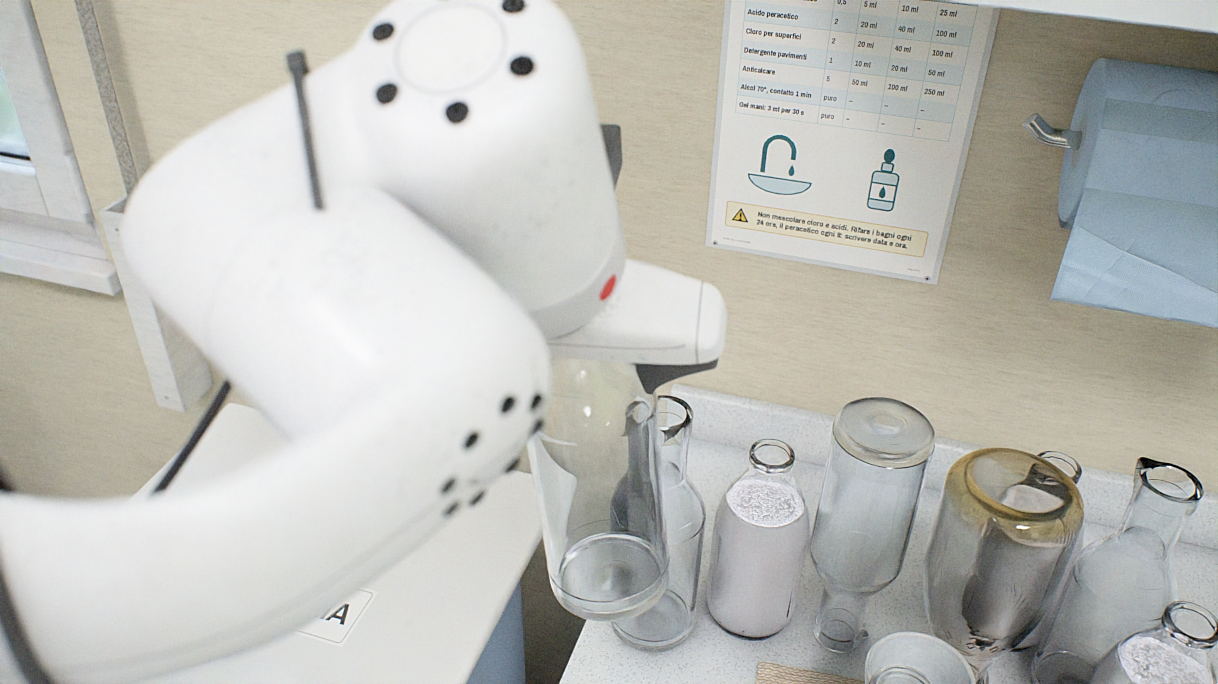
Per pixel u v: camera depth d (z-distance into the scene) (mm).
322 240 265
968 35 785
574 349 444
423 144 279
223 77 1039
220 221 271
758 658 847
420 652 892
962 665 731
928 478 1018
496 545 1003
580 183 318
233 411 1175
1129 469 957
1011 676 833
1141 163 654
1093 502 972
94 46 1038
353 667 877
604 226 354
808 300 967
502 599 946
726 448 1075
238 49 1014
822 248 928
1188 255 676
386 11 298
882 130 849
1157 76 662
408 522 255
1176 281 689
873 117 846
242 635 233
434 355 246
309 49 988
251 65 1020
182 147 286
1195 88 651
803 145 879
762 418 1043
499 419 263
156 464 1462
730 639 863
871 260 919
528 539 1011
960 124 826
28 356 1417
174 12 1014
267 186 274
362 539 241
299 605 239
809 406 1035
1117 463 957
